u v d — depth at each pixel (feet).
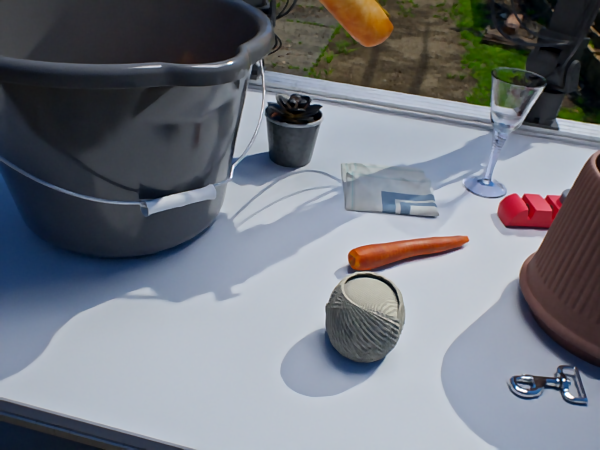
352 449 1.486
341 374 1.696
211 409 1.552
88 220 1.855
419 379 1.707
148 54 2.436
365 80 12.207
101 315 1.814
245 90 1.965
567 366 1.756
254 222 2.337
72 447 3.559
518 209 2.433
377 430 1.542
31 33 2.201
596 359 1.800
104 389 1.576
